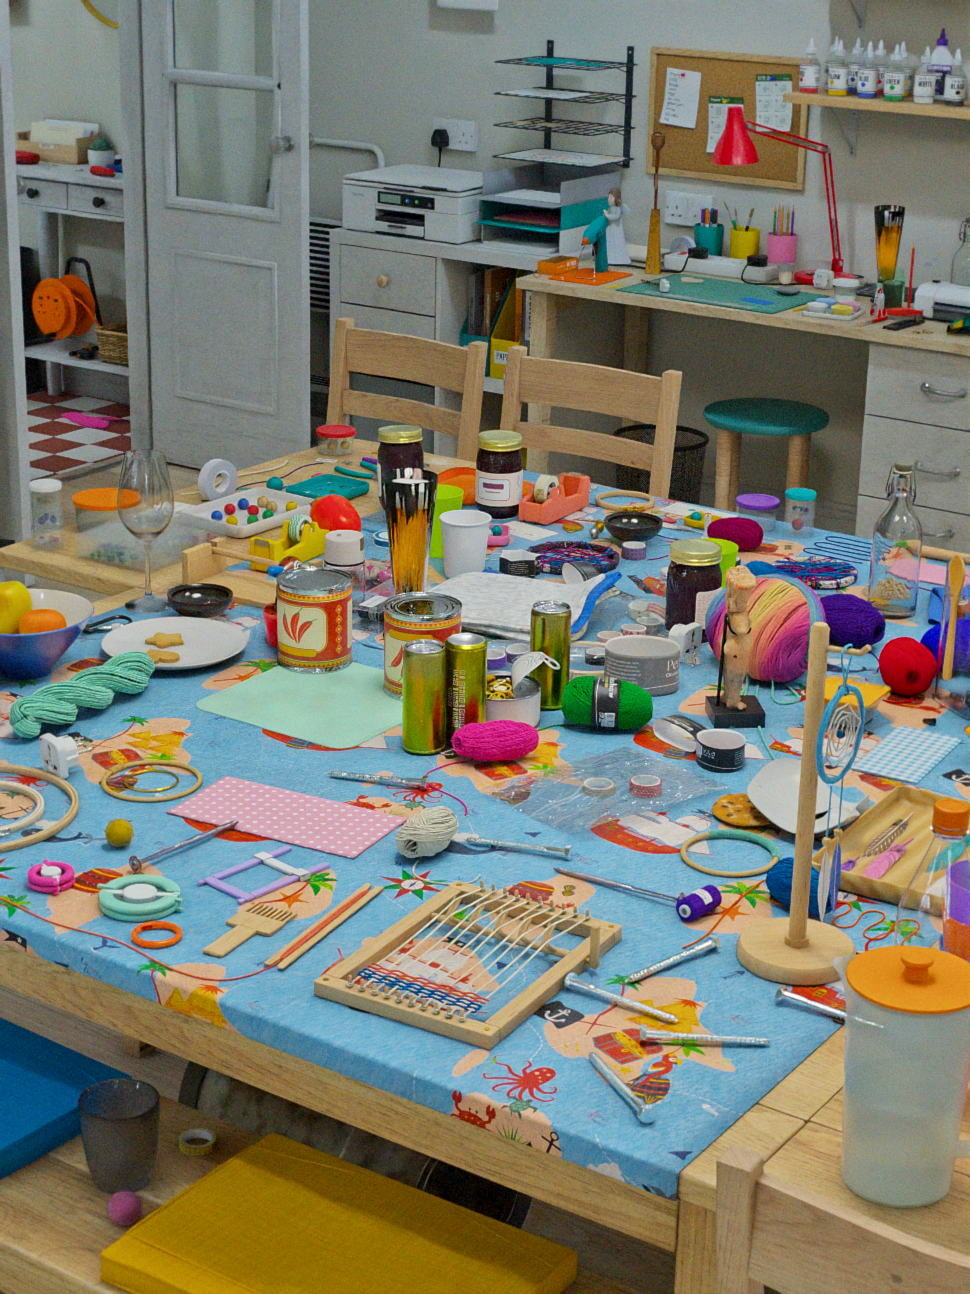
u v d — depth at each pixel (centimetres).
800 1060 212.1
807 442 584.7
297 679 303.9
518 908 238.2
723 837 258.7
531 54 636.2
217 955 229.0
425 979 221.3
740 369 625.9
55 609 309.6
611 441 444.0
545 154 629.2
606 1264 308.0
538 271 586.0
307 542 351.8
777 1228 176.0
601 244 590.0
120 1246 227.3
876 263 594.3
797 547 365.1
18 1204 239.9
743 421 567.3
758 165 604.8
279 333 649.6
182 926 235.5
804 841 226.0
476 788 270.9
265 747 281.6
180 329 670.6
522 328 628.3
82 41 729.5
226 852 252.7
